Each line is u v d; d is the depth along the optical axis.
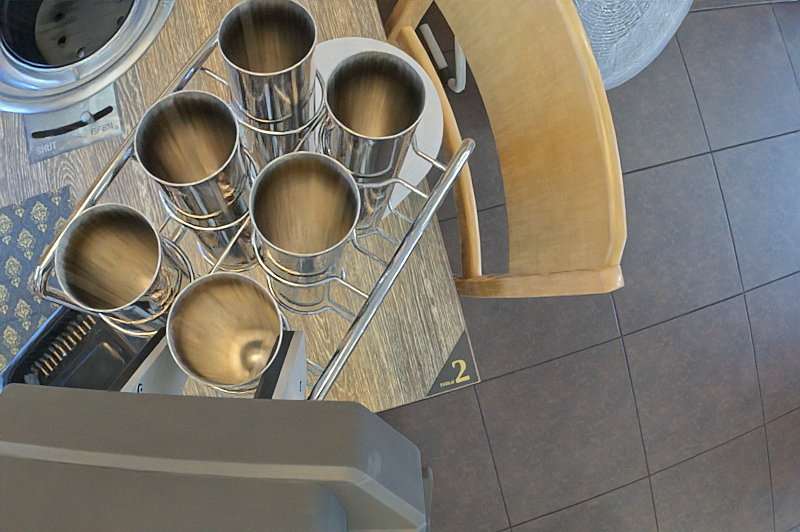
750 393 1.453
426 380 0.628
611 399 1.406
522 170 0.645
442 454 1.361
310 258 0.177
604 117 0.519
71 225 0.164
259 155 0.252
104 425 0.116
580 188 0.558
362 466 0.113
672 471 1.428
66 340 0.584
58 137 0.582
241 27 0.200
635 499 1.417
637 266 1.411
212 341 0.236
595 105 0.520
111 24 0.707
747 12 1.452
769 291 1.458
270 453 0.113
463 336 0.631
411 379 0.627
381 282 0.209
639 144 1.412
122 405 0.123
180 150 0.211
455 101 1.360
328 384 0.198
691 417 1.432
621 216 0.521
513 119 0.639
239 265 0.280
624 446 1.411
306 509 0.103
